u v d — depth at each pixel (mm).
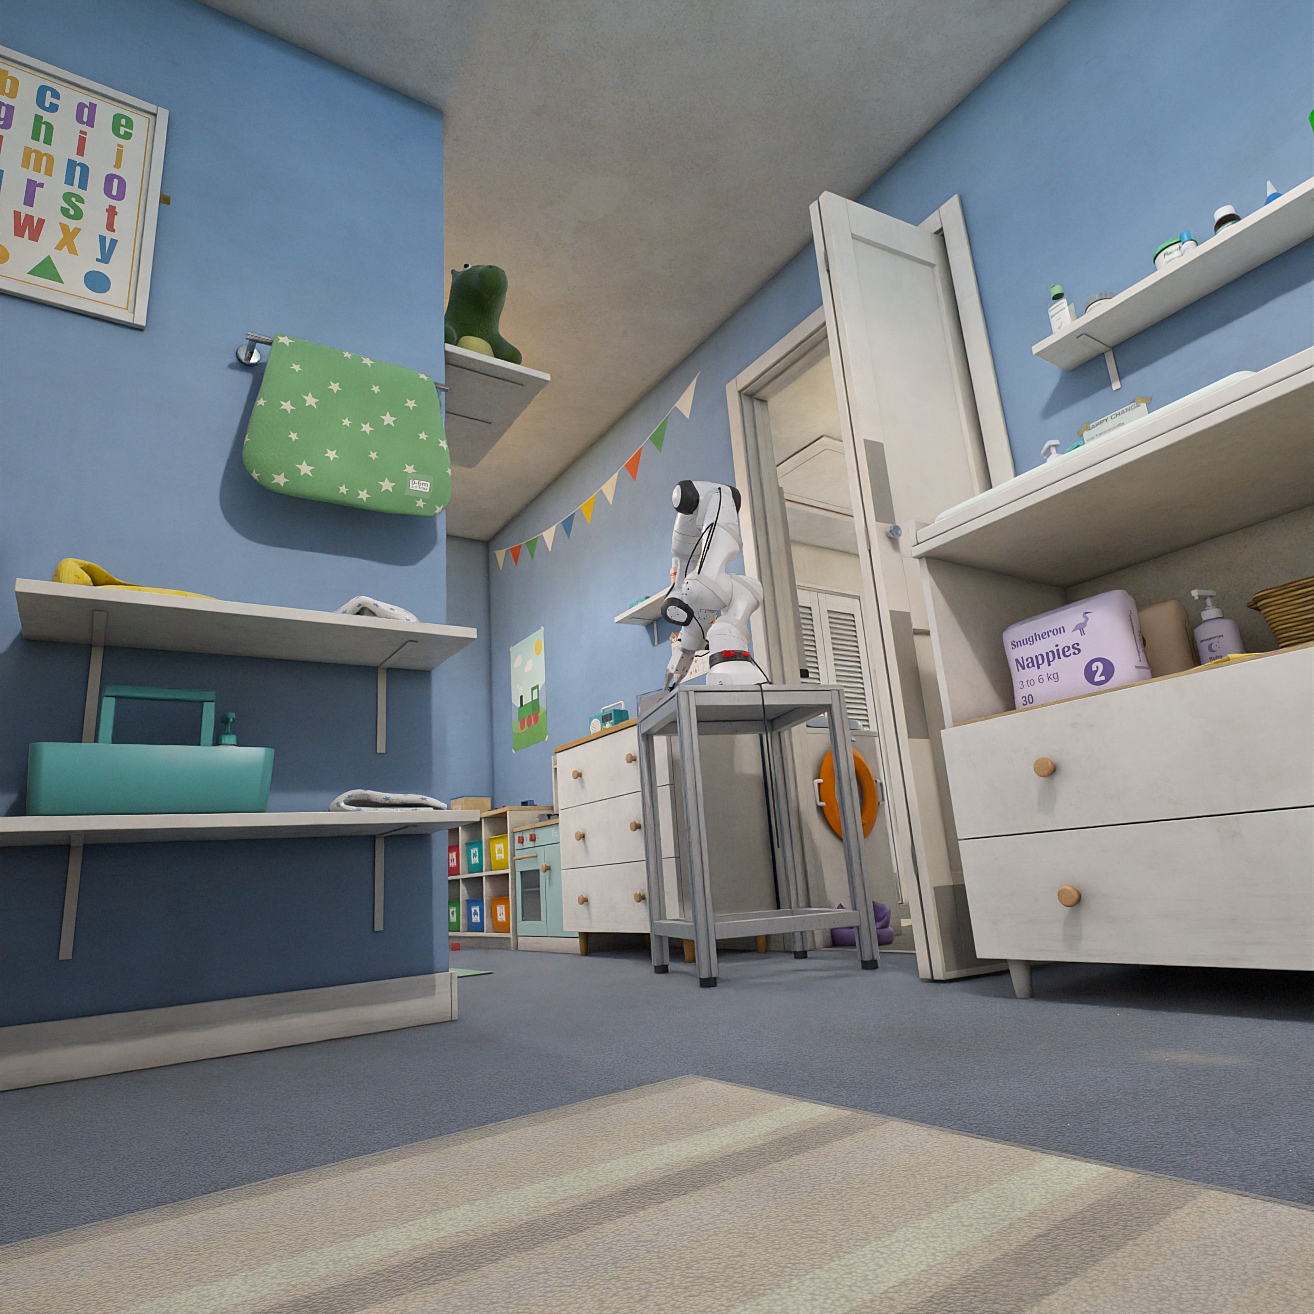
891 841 5318
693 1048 1257
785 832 2513
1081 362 2022
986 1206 597
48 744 1253
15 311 1613
